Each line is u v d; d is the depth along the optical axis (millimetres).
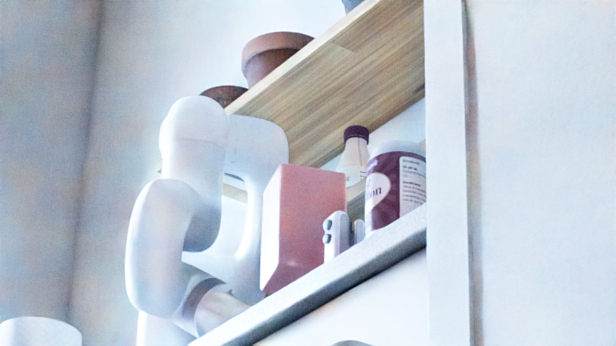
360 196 2181
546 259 1198
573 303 1157
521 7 1328
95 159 3549
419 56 2415
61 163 3563
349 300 1555
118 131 3490
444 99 1381
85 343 3290
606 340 1114
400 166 1575
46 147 3556
